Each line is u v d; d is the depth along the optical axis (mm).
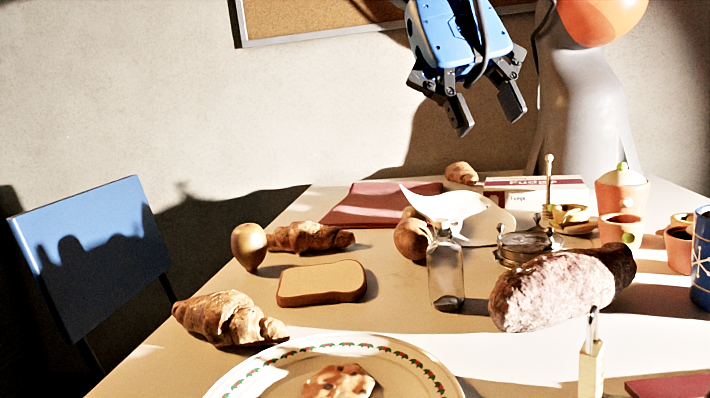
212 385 419
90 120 1374
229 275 677
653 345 407
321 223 865
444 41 500
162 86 1308
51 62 1346
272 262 710
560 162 948
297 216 958
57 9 1300
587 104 911
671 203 783
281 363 421
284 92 1254
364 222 838
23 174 1464
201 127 1321
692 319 440
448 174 1103
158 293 1498
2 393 1502
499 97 534
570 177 891
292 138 1285
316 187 1224
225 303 479
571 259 451
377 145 1250
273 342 463
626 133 929
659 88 1099
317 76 1228
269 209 1354
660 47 1076
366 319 507
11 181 1479
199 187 1373
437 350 435
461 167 1078
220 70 1268
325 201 1060
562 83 947
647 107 1114
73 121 1385
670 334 420
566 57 966
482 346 433
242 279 657
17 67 1368
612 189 675
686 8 1047
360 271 606
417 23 511
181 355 475
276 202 1344
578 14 854
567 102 931
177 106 1317
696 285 453
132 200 1075
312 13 1176
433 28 504
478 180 1103
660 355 393
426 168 1244
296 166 1304
